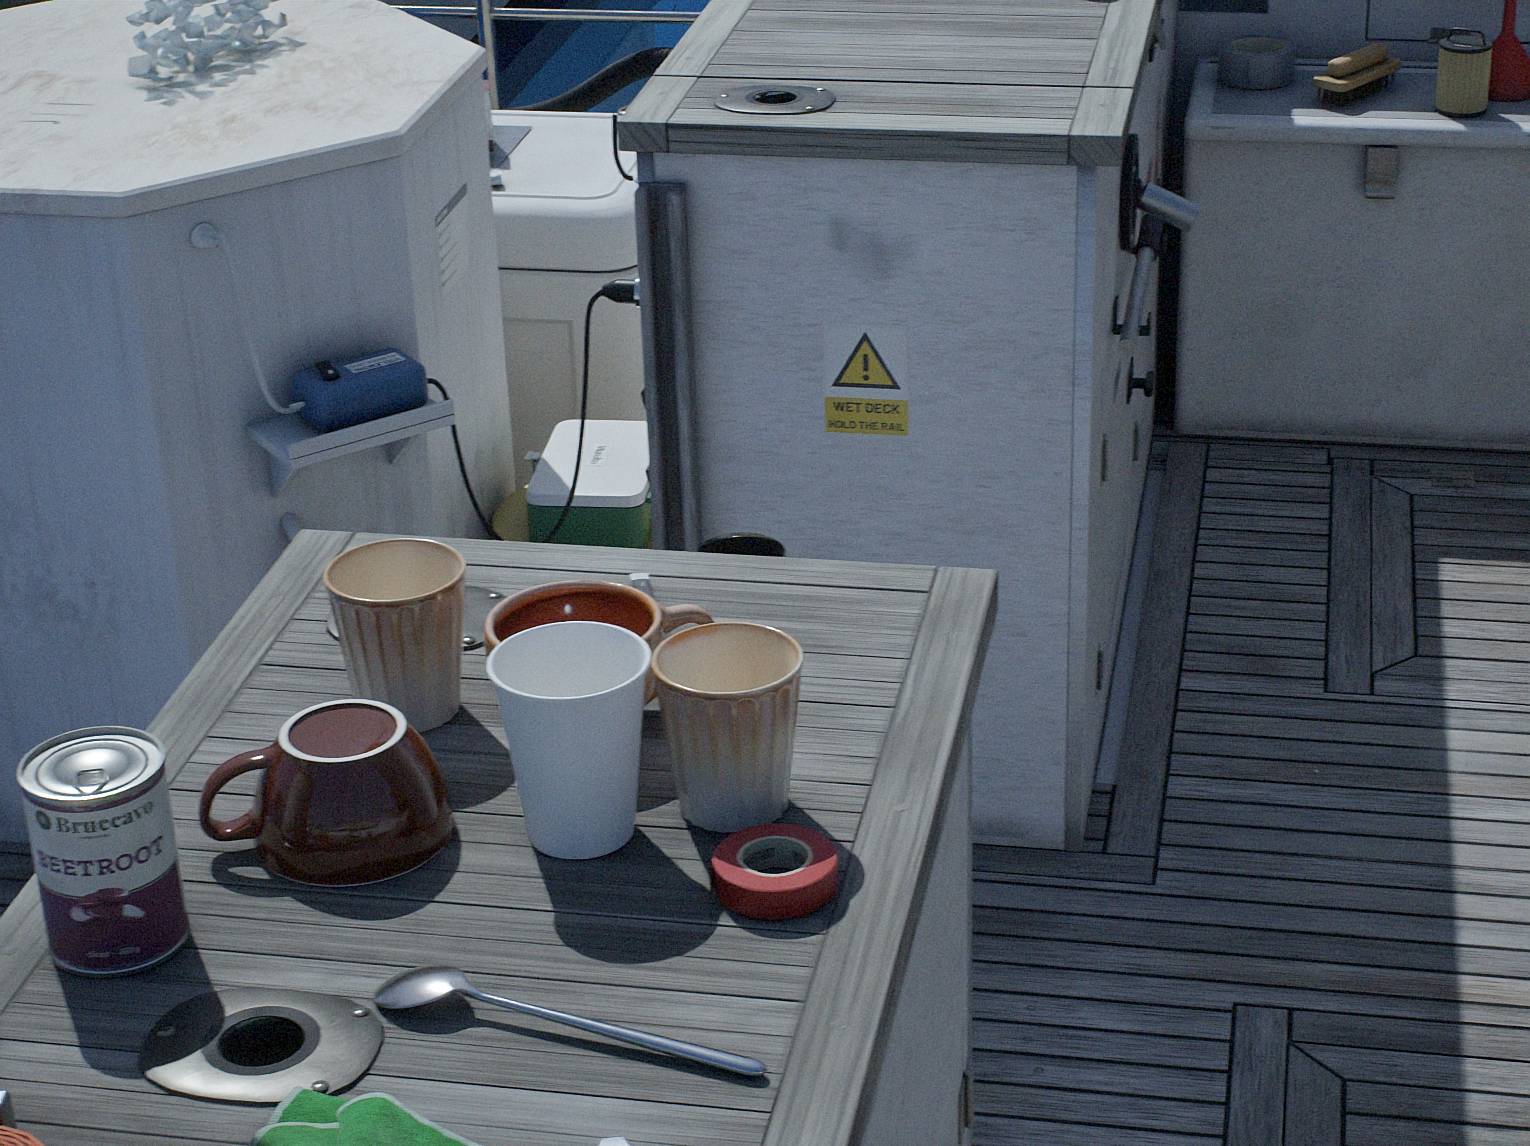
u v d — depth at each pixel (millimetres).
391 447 3017
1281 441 4000
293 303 2895
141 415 2852
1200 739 3255
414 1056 1392
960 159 2708
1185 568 3650
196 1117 1353
